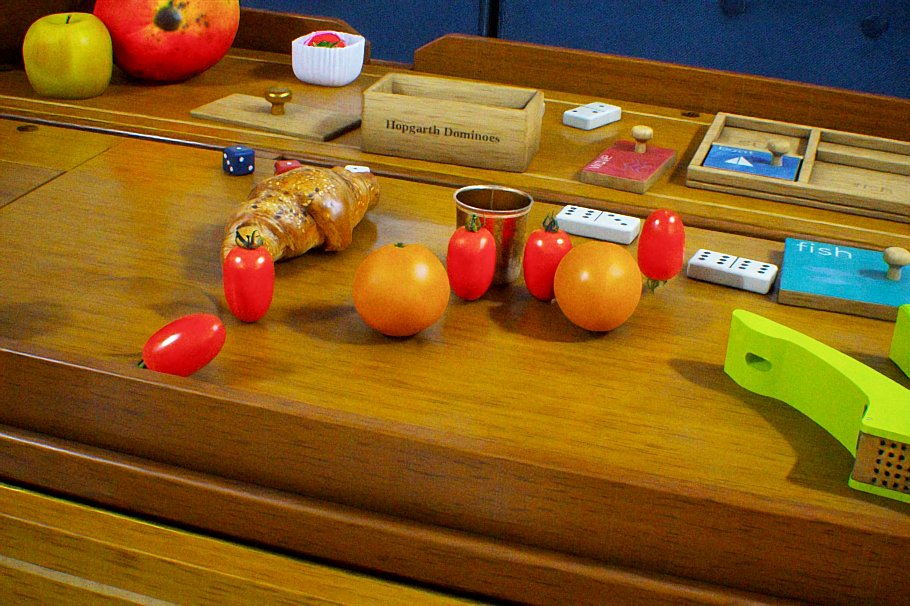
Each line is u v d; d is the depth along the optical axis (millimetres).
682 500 575
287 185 867
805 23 1604
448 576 607
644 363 770
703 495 573
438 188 1012
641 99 1265
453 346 775
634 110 1241
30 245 869
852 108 1211
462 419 699
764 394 743
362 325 792
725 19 1635
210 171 1017
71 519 636
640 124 1201
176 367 700
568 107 1234
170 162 1030
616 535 590
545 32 1699
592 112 1180
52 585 636
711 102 1247
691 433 700
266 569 613
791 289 853
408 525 608
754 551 574
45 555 632
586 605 591
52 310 784
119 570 622
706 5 1636
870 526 556
